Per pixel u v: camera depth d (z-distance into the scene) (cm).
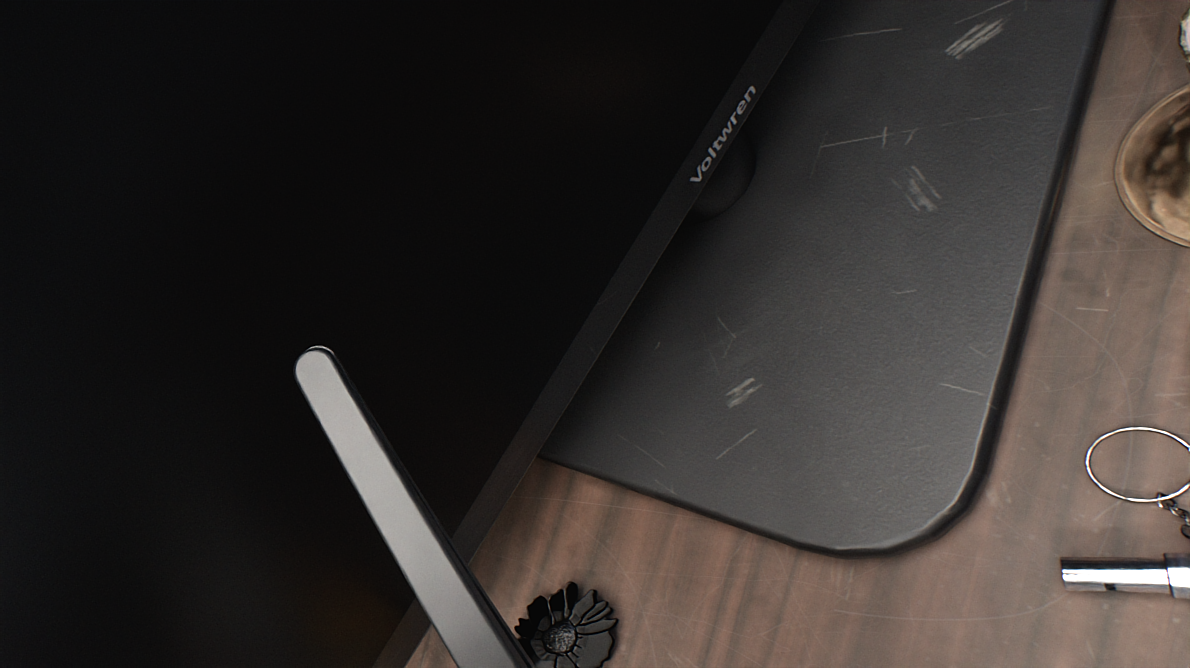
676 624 38.5
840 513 34.2
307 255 26.1
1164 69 32.4
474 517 37.1
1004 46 34.4
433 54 25.4
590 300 34.8
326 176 25.2
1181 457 29.8
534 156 29.5
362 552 33.8
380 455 17.1
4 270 21.2
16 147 20.1
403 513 16.9
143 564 27.9
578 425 41.7
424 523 16.8
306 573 32.5
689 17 30.7
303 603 33.2
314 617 34.0
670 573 39.1
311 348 18.1
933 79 35.7
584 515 42.2
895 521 33.1
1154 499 29.8
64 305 22.5
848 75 37.7
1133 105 32.7
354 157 25.5
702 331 39.1
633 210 33.8
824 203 37.2
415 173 27.0
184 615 29.9
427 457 33.5
